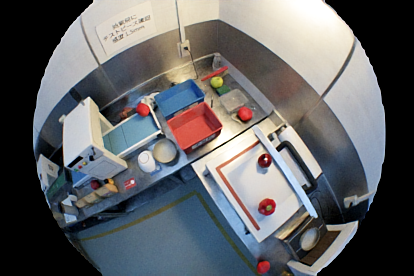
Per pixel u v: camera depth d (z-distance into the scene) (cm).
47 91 41.2
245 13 64.1
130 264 109.8
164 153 89.2
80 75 60.8
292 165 72.6
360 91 31.1
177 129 96.7
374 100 23.3
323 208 71.1
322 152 68.3
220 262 121.3
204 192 159.2
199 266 118.6
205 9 75.4
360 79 28.2
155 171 84.7
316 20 32.1
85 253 91.5
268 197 70.0
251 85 103.6
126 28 59.2
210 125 97.9
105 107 94.5
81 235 112.4
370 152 32.5
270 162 70.6
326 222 65.6
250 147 81.9
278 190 71.3
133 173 84.1
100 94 84.3
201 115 100.9
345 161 52.1
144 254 121.3
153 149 84.2
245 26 72.1
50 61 26.3
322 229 57.1
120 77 85.8
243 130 96.9
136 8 51.1
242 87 112.9
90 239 114.7
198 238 135.7
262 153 80.5
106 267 93.0
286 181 73.2
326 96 51.8
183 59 106.8
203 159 88.7
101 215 91.8
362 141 37.8
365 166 37.0
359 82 29.6
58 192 65.5
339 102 45.7
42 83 29.2
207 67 123.1
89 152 52.0
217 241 134.1
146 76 100.0
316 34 37.8
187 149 83.2
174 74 112.0
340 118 48.5
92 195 63.7
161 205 151.5
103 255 106.3
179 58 103.8
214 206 152.3
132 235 131.7
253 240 67.1
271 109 97.2
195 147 87.9
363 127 35.4
